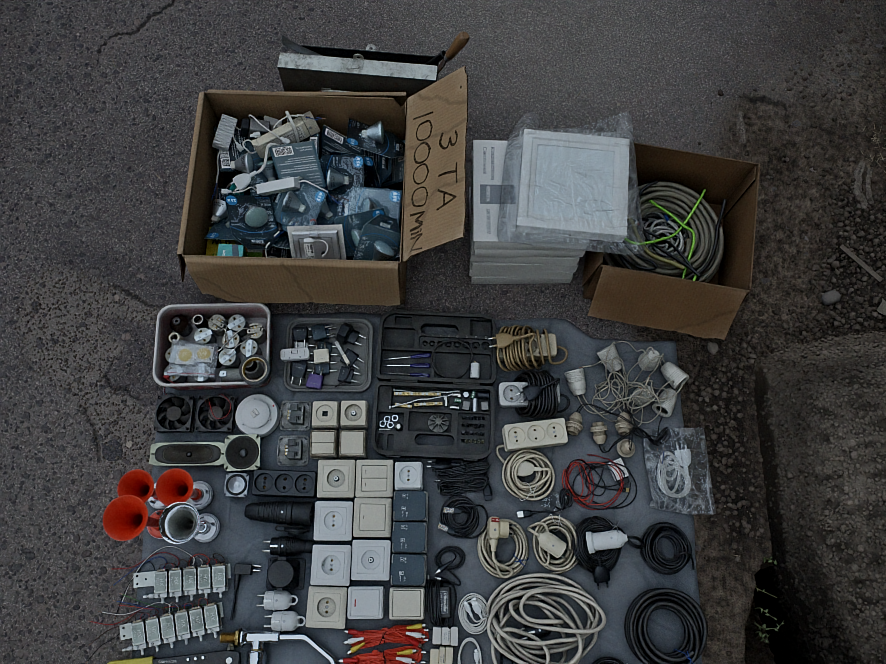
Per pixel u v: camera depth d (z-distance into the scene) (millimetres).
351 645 1624
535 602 1629
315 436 1725
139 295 1855
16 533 1688
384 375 1766
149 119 1993
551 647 1618
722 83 2051
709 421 1787
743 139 1999
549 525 1697
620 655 1631
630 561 1687
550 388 1729
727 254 1846
